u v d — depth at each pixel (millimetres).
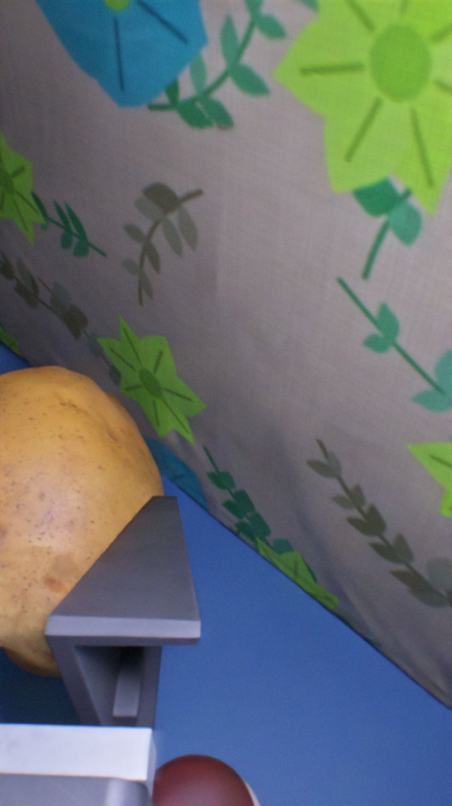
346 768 302
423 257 187
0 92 299
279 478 314
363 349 225
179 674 331
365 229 196
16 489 159
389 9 155
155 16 208
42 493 159
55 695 323
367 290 209
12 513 157
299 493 309
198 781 202
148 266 292
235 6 185
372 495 269
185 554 114
